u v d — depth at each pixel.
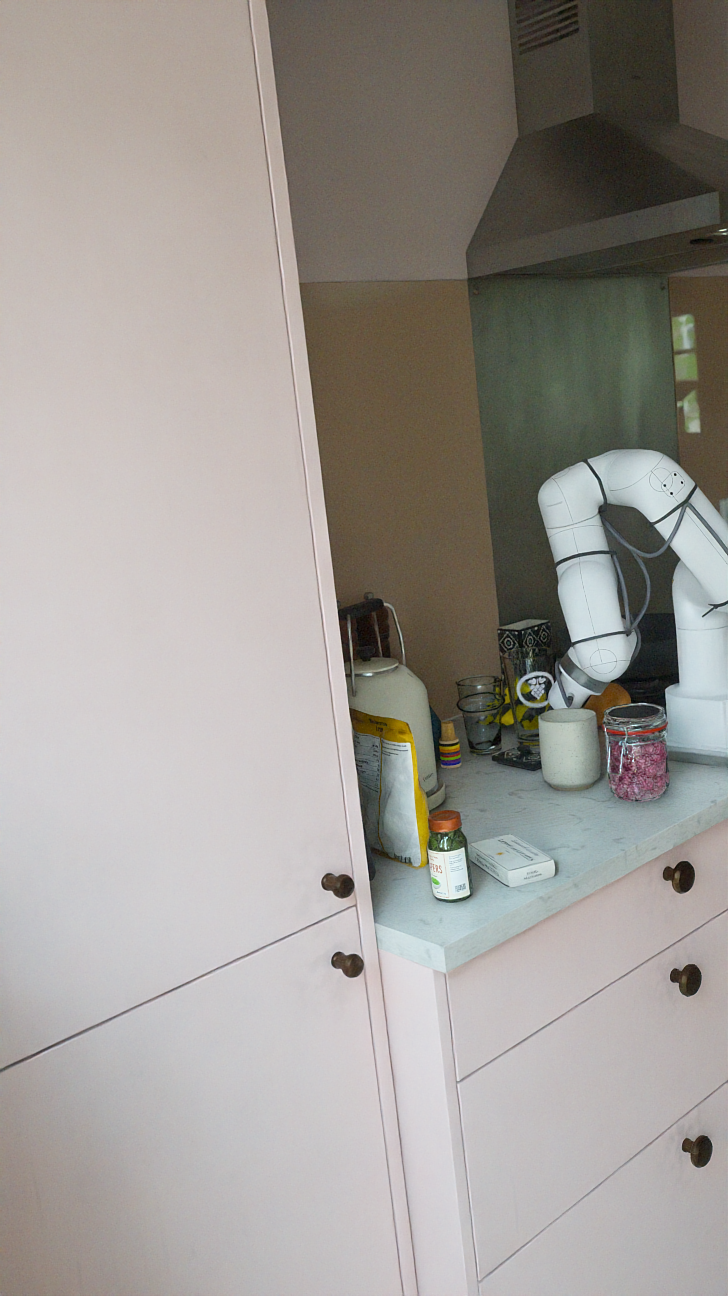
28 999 1.058
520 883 1.390
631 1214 1.561
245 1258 1.241
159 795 1.135
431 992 1.289
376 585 2.025
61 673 1.059
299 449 1.221
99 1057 1.110
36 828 1.053
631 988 1.528
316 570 1.249
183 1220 1.186
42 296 1.025
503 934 1.320
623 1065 1.527
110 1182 1.127
